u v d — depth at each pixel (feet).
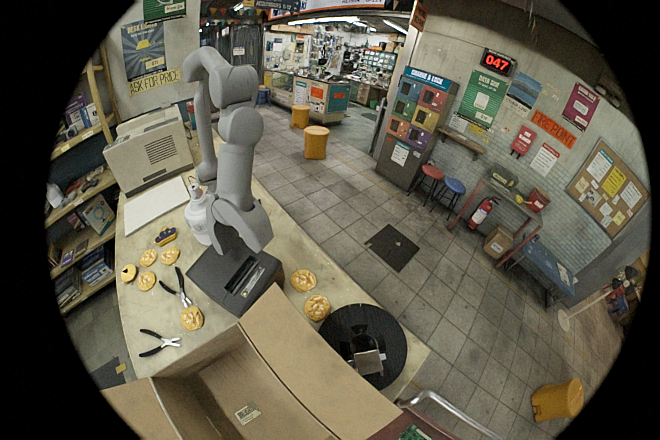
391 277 5.176
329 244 5.608
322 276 1.661
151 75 2.255
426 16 4.471
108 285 2.777
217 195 0.960
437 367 3.518
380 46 14.765
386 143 7.899
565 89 2.864
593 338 3.630
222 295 1.030
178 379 0.711
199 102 1.159
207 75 1.017
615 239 2.825
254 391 0.897
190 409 0.582
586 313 4.678
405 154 7.505
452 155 6.937
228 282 1.094
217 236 1.035
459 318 4.501
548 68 2.949
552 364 3.241
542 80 3.306
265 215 1.194
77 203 1.492
